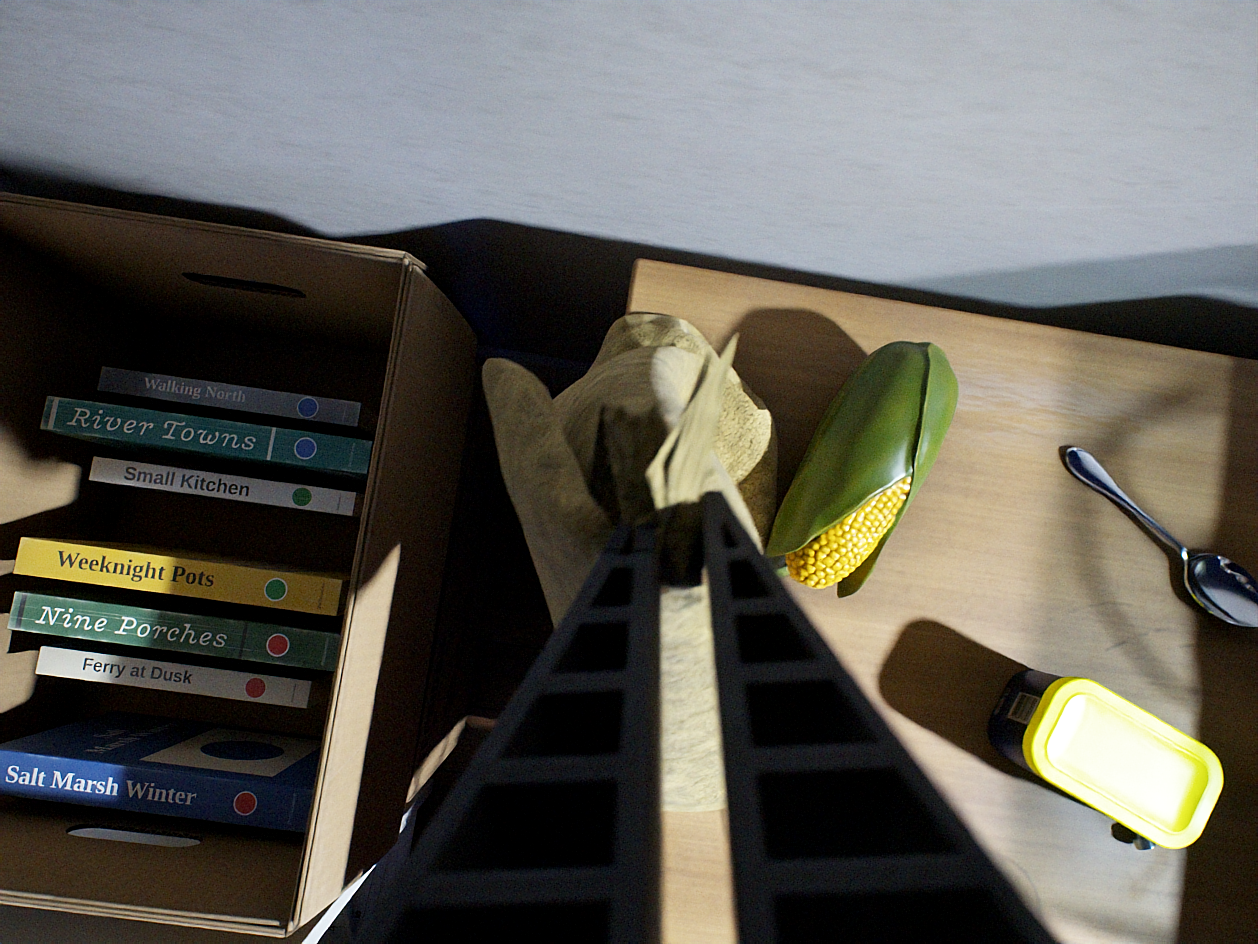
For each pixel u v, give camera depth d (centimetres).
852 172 41.6
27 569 57.1
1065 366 46.9
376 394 75.5
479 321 79.0
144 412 58.7
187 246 52.9
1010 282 51.8
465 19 34.3
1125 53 30.4
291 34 37.2
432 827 7.8
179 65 41.3
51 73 44.1
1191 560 45.4
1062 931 43.4
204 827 58.6
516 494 19.6
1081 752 39.5
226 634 57.8
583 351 84.1
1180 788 39.5
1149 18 28.6
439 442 57.7
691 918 42.6
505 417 21.9
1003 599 45.2
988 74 32.7
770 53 33.5
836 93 35.4
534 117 41.1
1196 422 46.9
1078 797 39.3
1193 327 54.4
